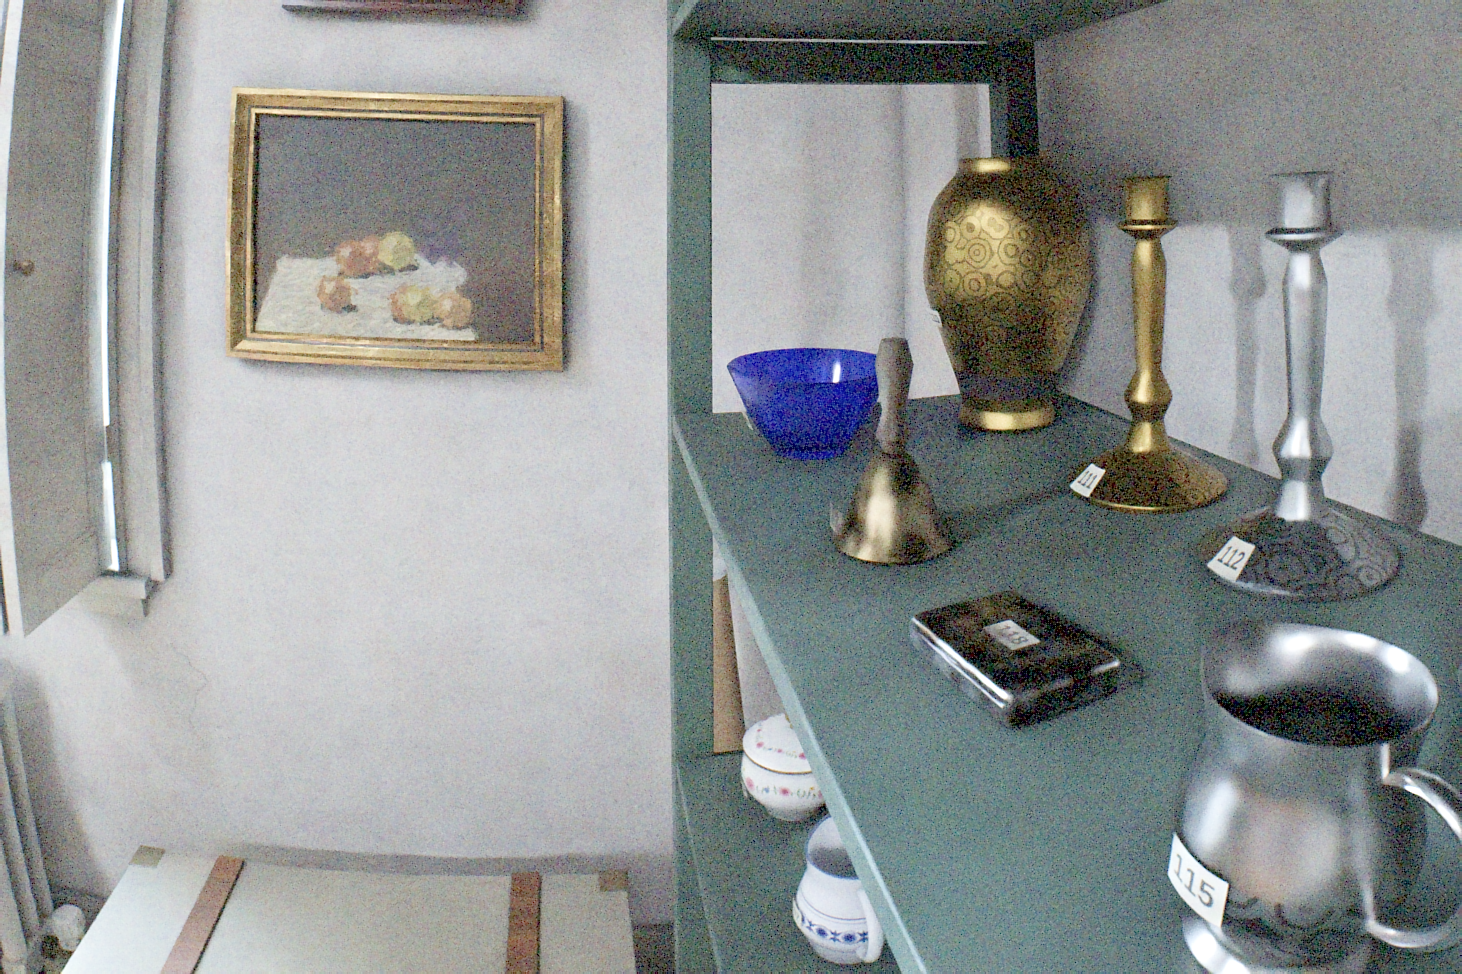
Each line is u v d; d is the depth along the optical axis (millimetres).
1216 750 167
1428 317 432
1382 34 489
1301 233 404
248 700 1051
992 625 339
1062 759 256
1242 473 523
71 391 1033
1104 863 198
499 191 1253
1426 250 441
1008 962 164
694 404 792
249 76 1242
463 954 759
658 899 1070
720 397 1260
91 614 1036
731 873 549
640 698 1146
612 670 1150
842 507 543
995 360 687
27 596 833
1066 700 287
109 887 924
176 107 1215
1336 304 509
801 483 593
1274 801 147
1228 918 140
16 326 911
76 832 939
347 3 1246
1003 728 282
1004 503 529
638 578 1187
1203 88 674
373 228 1215
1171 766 240
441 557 1150
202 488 1112
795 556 467
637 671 1155
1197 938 154
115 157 1170
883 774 260
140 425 1097
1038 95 956
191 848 972
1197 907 147
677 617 747
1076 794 235
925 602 399
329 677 1082
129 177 1169
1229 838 150
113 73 1298
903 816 235
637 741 1130
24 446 891
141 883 769
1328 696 183
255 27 1257
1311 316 400
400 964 728
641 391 1245
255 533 1112
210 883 798
